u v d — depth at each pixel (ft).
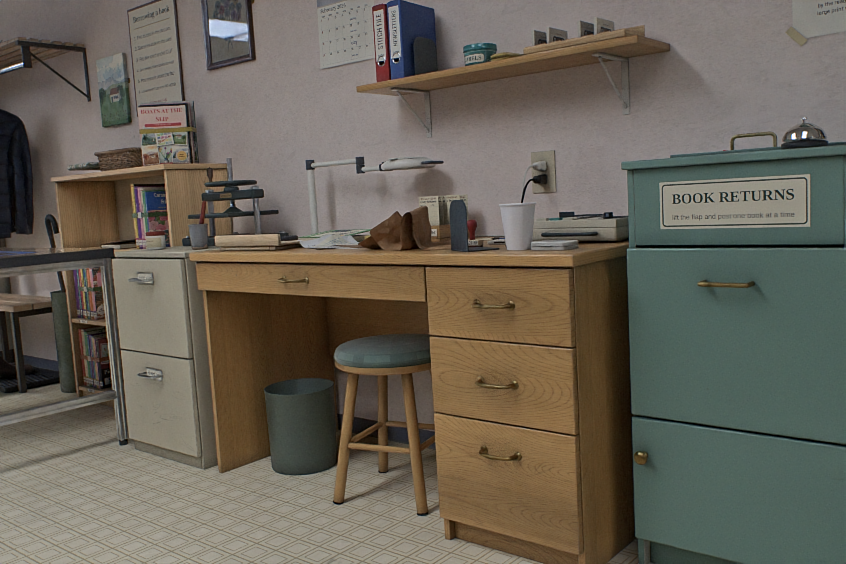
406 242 6.916
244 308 8.898
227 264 8.099
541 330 5.801
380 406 8.235
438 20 8.400
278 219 10.415
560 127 7.635
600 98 7.337
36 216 14.753
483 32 8.062
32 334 15.444
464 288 6.205
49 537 7.247
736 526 5.487
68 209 12.245
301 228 10.152
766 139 6.460
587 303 5.804
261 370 9.103
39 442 10.322
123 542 7.045
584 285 5.762
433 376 6.515
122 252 9.405
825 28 6.087
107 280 9.757
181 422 8.928
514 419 6.049
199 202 10.600
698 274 5.447
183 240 9.969
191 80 11.254
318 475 8.484
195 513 7.621
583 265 5.743
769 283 5.157
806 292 5.021
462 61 8.267
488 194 8.257
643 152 7.136
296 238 8.395
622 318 6.246
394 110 8.933
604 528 6.100
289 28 9.857
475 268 6.115
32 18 13.963
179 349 8.780
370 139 9.216
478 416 6.266
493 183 8.201
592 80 7.367
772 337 5.185
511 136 7.996
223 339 8.692
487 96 8.122
